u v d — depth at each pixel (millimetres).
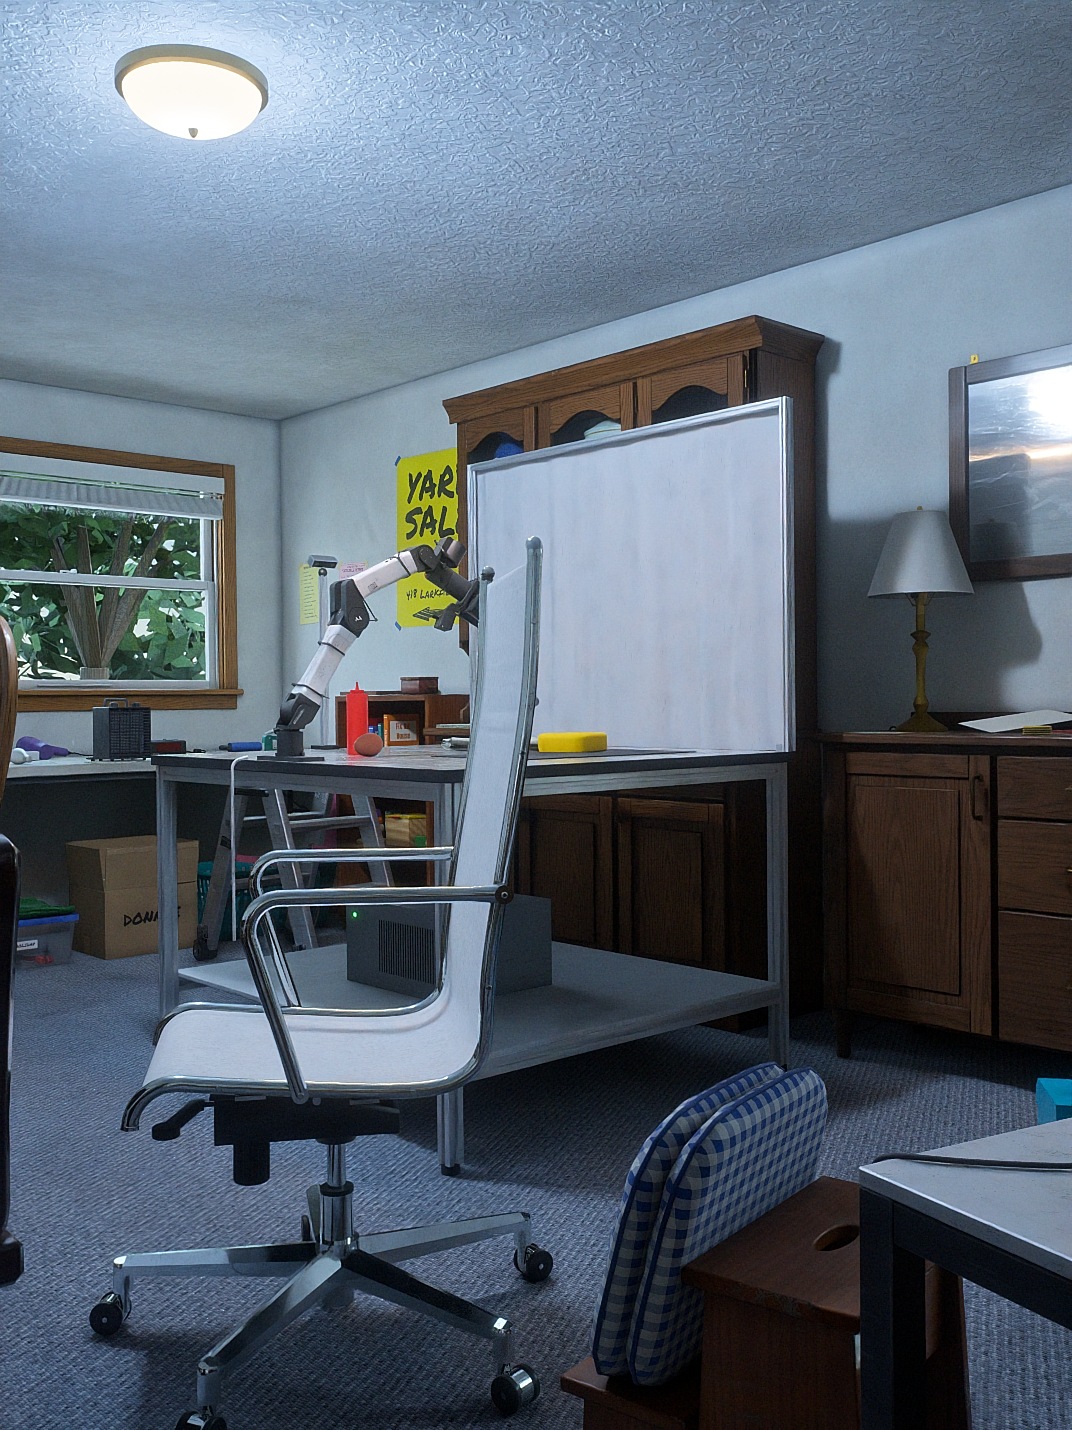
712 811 3853
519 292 4393
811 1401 1358
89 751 5732
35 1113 3134
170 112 2814
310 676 3179
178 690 5964
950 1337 1557
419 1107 3151
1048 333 3561
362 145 3222
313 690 3171
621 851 4122
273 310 4566
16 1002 4311
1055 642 3559
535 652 1840
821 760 4114
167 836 3589
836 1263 1427
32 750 5301
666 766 3099
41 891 5592
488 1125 3012
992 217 3674
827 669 4093
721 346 3961
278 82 2891
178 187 3472
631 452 3848
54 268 4105
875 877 3423
